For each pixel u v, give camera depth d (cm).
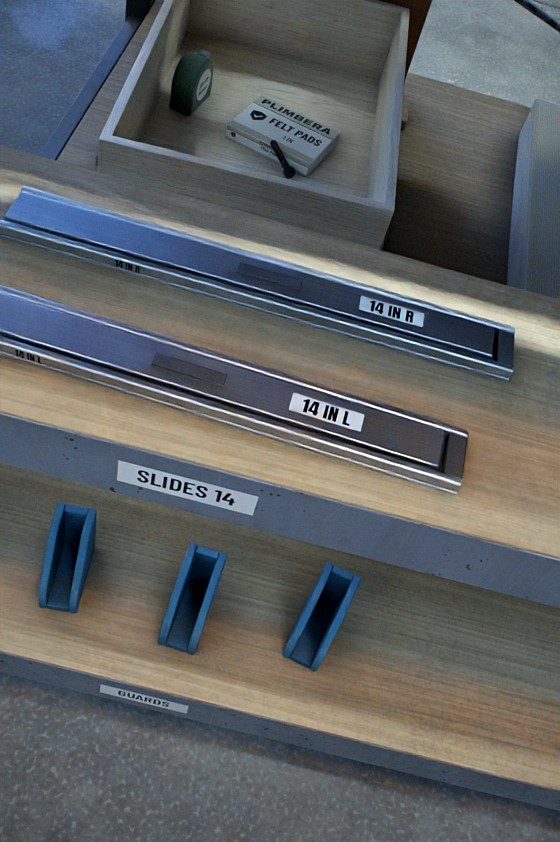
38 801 83.7
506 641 88.8
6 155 61.7
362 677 83.3
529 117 132.5
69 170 62.1
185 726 90.8
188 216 61.6
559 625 91.3
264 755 90.6
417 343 56.8
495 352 58.4
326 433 50.6
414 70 184.8
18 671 81.0
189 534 89.0
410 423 52.2
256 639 83.5
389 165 101.5
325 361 55.6
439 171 128.0
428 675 84.8
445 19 202.3
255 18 130.1
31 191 58.2
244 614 84.8
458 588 91.6
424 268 63.4
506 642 88.8
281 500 50.2
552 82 194.0
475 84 186.4
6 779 84.3
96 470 51.2
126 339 51.7
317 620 85.1
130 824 84.1
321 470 50.2
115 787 85.8
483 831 90.4
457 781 83.2
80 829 82.9
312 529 52.1
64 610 81.1
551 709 85.2
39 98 152.2
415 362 57.2
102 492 90.0
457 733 81.8
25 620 80.0
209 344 54.5
